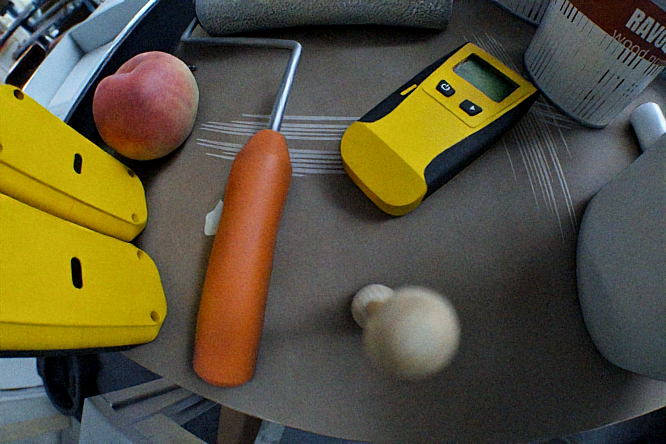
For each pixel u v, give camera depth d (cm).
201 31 25.7
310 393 11.6
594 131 13.8
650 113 10.5
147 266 13.6
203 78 21.7
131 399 15.0
